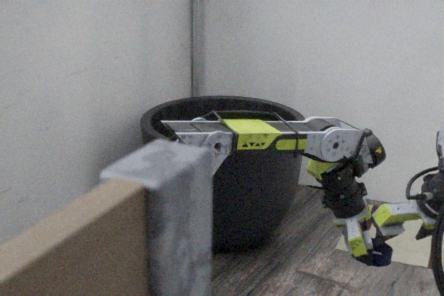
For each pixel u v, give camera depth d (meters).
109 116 1.604
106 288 0.155
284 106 1.651
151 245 0.170
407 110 1.710
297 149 0.981
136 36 1.627
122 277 0.161
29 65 1.309
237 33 1.856
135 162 0.176
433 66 1.647
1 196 1.305
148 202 0.165
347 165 1.050
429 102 1.683
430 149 1.724
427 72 1.658
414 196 0.959
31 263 0.128
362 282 1.438
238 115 1.001
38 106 1.353
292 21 1.766
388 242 1.602
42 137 1.381
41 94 1.353
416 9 1.616
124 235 0.158
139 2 1.613
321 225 1.683
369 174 1.810
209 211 0.191
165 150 0.184
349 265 1.503
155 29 1.712
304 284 1.427
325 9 1.720
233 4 1.832
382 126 1.749
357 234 1.036
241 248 1.535
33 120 1.350
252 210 1.446
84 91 1.472
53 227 0.141
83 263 0.144
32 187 1.388
